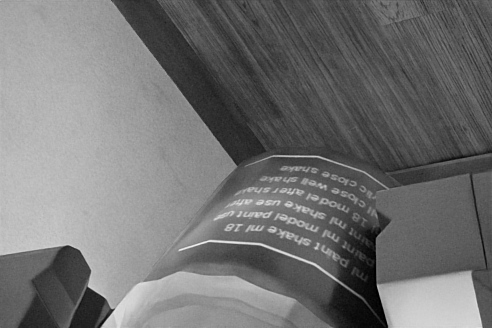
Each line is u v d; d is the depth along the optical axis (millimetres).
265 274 75
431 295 68
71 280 91
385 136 1828
